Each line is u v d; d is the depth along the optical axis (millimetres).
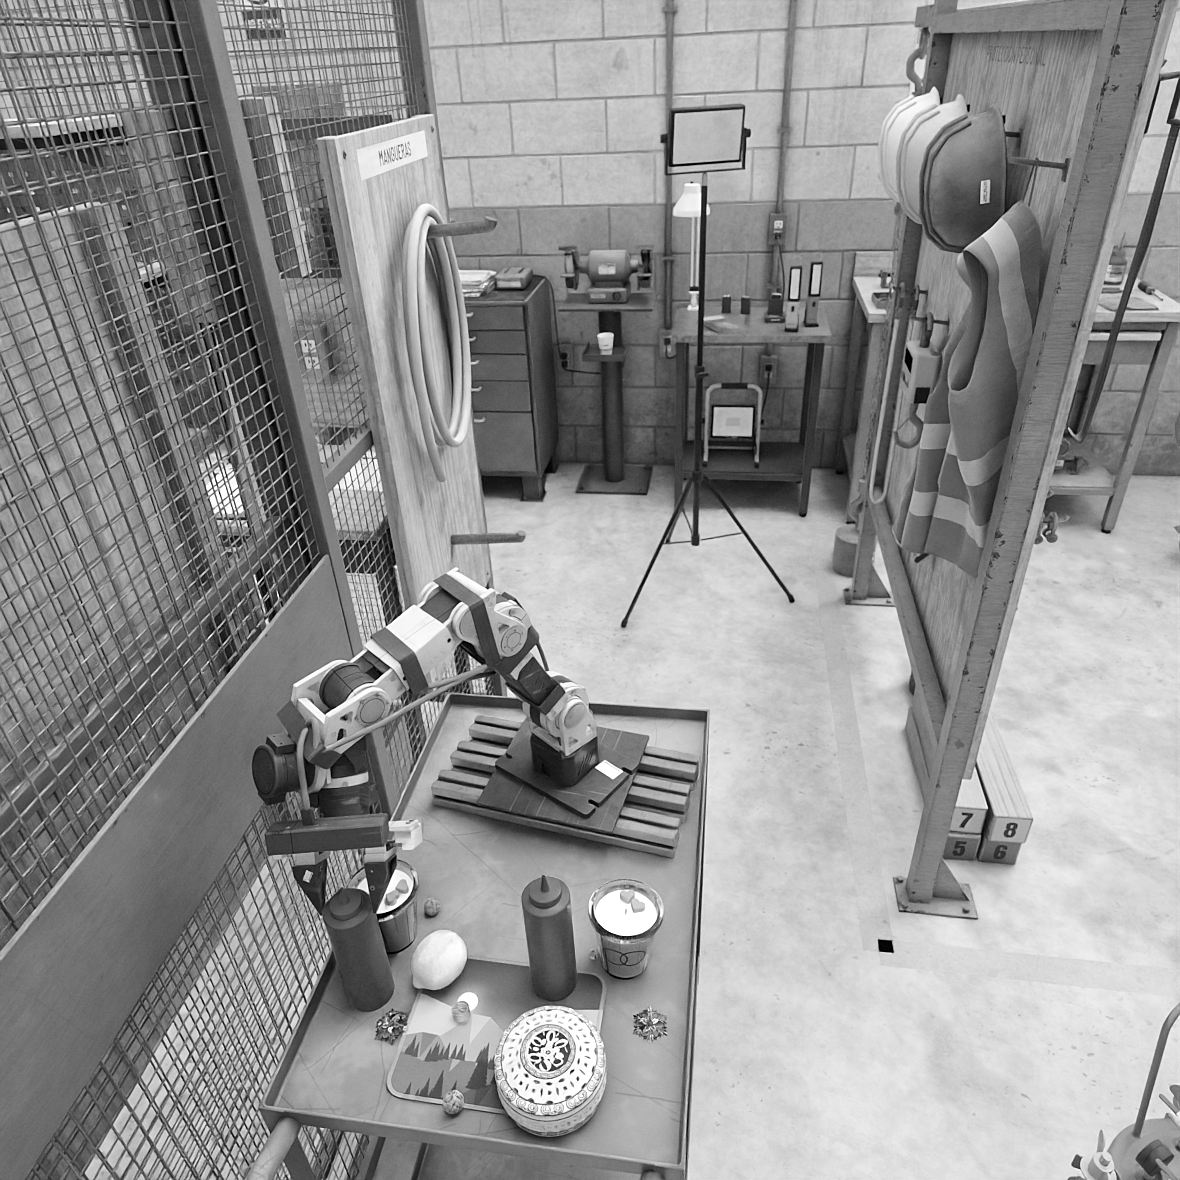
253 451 1112
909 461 2544
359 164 1396
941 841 1959
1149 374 3213
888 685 2787
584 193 3697
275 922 1328
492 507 3996
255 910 2153
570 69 3458
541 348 3817
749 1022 1853
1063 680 2771
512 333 3589
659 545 3080
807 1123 1677
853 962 1962
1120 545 3466
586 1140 900
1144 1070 1734
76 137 1831
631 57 3405
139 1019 1075
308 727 924
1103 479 3525
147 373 904
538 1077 893
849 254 3668
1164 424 3846
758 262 3739
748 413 3739
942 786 1872
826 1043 1808
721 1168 1616
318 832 907
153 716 1074
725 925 2058
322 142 1318
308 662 1256
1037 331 1379
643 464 4331
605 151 3599
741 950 2000
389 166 1515
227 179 1031
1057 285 1312
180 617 979
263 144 1228
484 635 1014
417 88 1739
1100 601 3138
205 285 1092
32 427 868
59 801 876
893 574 2470
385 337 1533
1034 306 1486
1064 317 1333
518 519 3883
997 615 1628
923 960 1959
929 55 2291
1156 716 2610
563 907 953
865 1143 1642
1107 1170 1227
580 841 1239
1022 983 1902
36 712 889
